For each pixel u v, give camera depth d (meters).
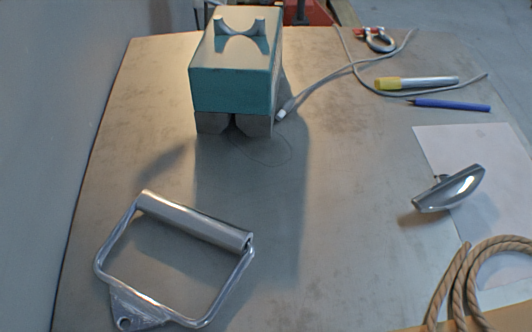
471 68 0.596
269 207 0.432
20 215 0.324
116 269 0.388
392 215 0.417
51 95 0.394
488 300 0.342
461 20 2.443
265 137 0.498
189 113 0.535
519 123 1.740
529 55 2.185
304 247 0.398
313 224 0.415
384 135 0.496
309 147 0.486
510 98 1.871
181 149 0.492
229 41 0.469
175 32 1.169
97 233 0.417
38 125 0.366
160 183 0.459
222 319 0.353
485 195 0.426
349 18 2.108
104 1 0.548
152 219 0.427
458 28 2.359
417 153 0.474
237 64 0.436
